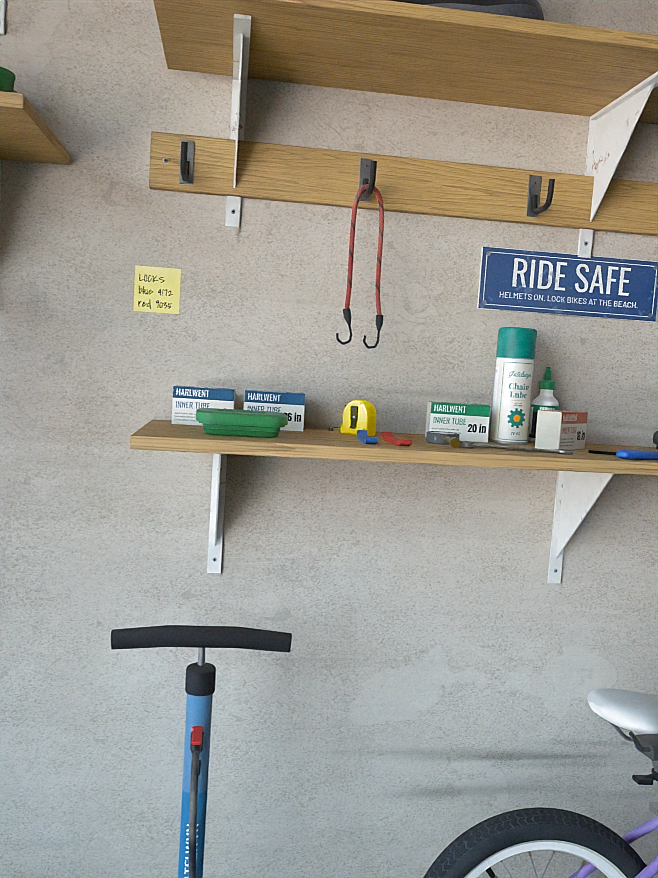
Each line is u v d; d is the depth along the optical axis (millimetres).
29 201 1307
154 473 1376
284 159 1333
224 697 1430
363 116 1362
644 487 1494
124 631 1148
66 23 1287
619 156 1315
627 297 1448
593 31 1096
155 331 1352
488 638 1484
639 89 1250
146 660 1406
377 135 1368
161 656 1408
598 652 1515
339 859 1489
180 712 1423
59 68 1293
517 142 1400
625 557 1503
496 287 1416
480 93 1330
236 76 1309
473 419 1327
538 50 1142
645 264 1447
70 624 1383
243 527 1405
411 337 1410
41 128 1110
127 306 1343
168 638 1149
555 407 1387
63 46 1290
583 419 1321
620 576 1505
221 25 1128
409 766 1489
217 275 1356
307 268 1375
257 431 1157
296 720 1452
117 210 1326
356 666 1456
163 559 1392
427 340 1414
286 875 1479
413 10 1063
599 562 1497
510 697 1501
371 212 1379
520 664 1497
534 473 1463
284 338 1381
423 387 1421
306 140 1353
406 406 1421
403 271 1396
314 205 1366
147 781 1427
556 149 1410
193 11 1088
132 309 1344
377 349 1404
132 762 1421
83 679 1395
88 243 1325
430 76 1269
